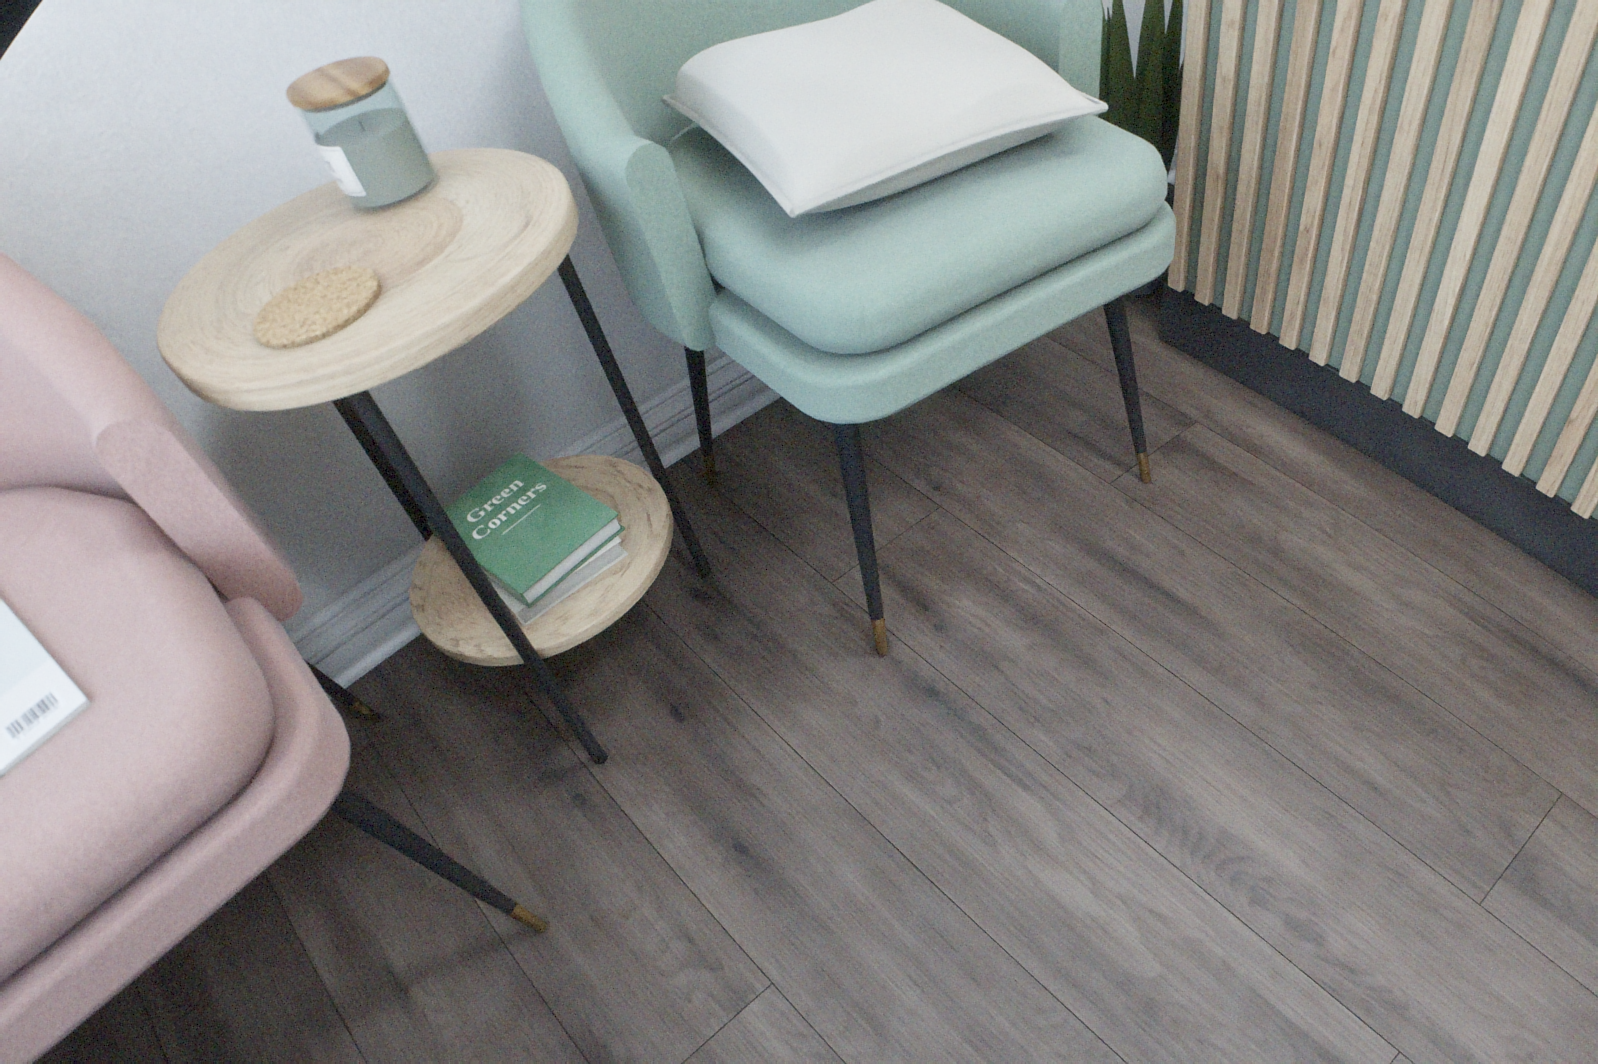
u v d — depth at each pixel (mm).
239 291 652
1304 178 1083
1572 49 776
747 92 764
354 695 1097
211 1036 876
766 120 743
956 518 1231
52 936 510
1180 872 981
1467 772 1041
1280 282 1214
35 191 645
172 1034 876
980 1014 906
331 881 969
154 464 571
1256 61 1001
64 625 568
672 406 1260
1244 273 1235
